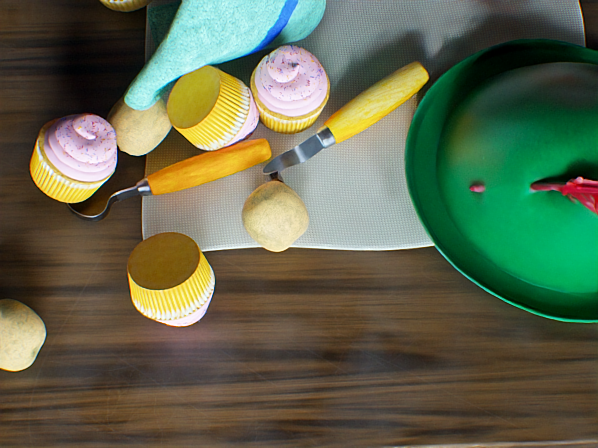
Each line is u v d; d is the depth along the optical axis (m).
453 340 0.965
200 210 1.000
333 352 0.959
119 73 1.046
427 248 0.994
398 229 0.999
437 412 0.944
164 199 1.003
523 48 1.055
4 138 1.020
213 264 0.984
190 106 0.978
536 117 0.930
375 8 1.077
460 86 1.041
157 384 0.946
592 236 0.924
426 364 0.958
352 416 0.941
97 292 0.972
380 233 0.997
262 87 0.992
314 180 1.013
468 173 0.973
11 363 0.921
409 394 0.948
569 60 1.054
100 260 0.982
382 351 0.961
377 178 1.016
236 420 0.937
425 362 0.958
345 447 0.932
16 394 0.940
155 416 0.936
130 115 0.988
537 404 0.948
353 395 0.947
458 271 0.987
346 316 0.970
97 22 1.064
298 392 0.946
